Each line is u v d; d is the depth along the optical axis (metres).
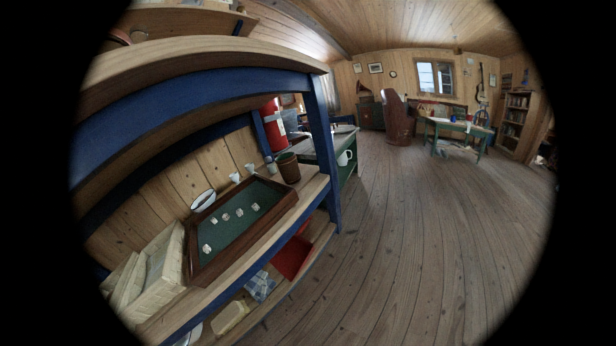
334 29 0.809
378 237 0.453
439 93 1.020
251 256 0.143
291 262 0.348
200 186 0.313
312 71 0.202
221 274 0.096
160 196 0.146
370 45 1.178
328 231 0.465
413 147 1.215
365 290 0.237
